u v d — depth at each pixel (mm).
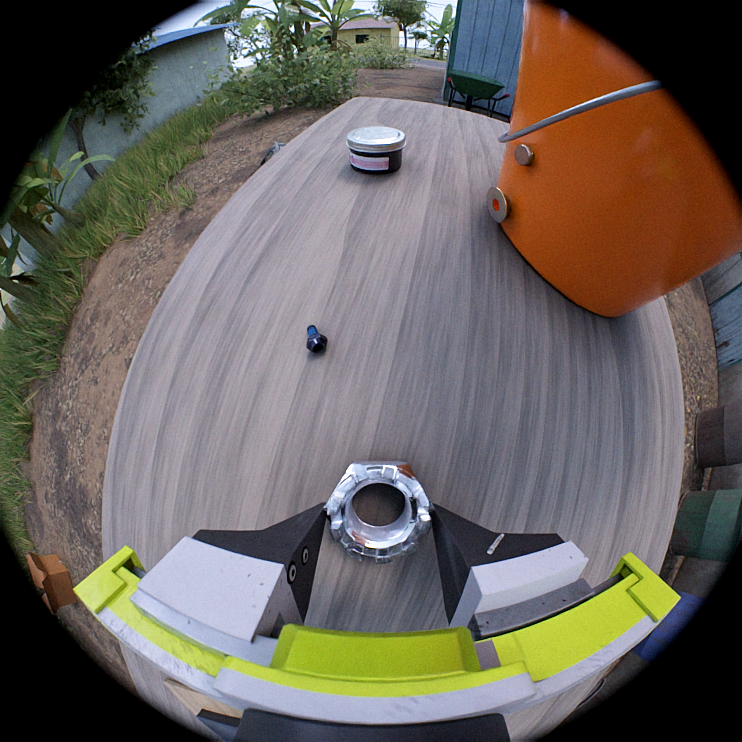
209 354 150
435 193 197
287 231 182
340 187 200
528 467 127
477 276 166
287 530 78
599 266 112
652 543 92
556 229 121
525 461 128
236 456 130
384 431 135
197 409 139
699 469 624
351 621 99
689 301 1074
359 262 169
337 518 100
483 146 244
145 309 996
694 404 778
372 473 98
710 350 913
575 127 58
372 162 191
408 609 102
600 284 123
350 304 159
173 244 1140
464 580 55
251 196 203
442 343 150
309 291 163
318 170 213
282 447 133
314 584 107
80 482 681
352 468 109
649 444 123
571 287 146
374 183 202
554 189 102
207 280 170
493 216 169
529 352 148
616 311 138
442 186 202
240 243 180
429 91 2242
